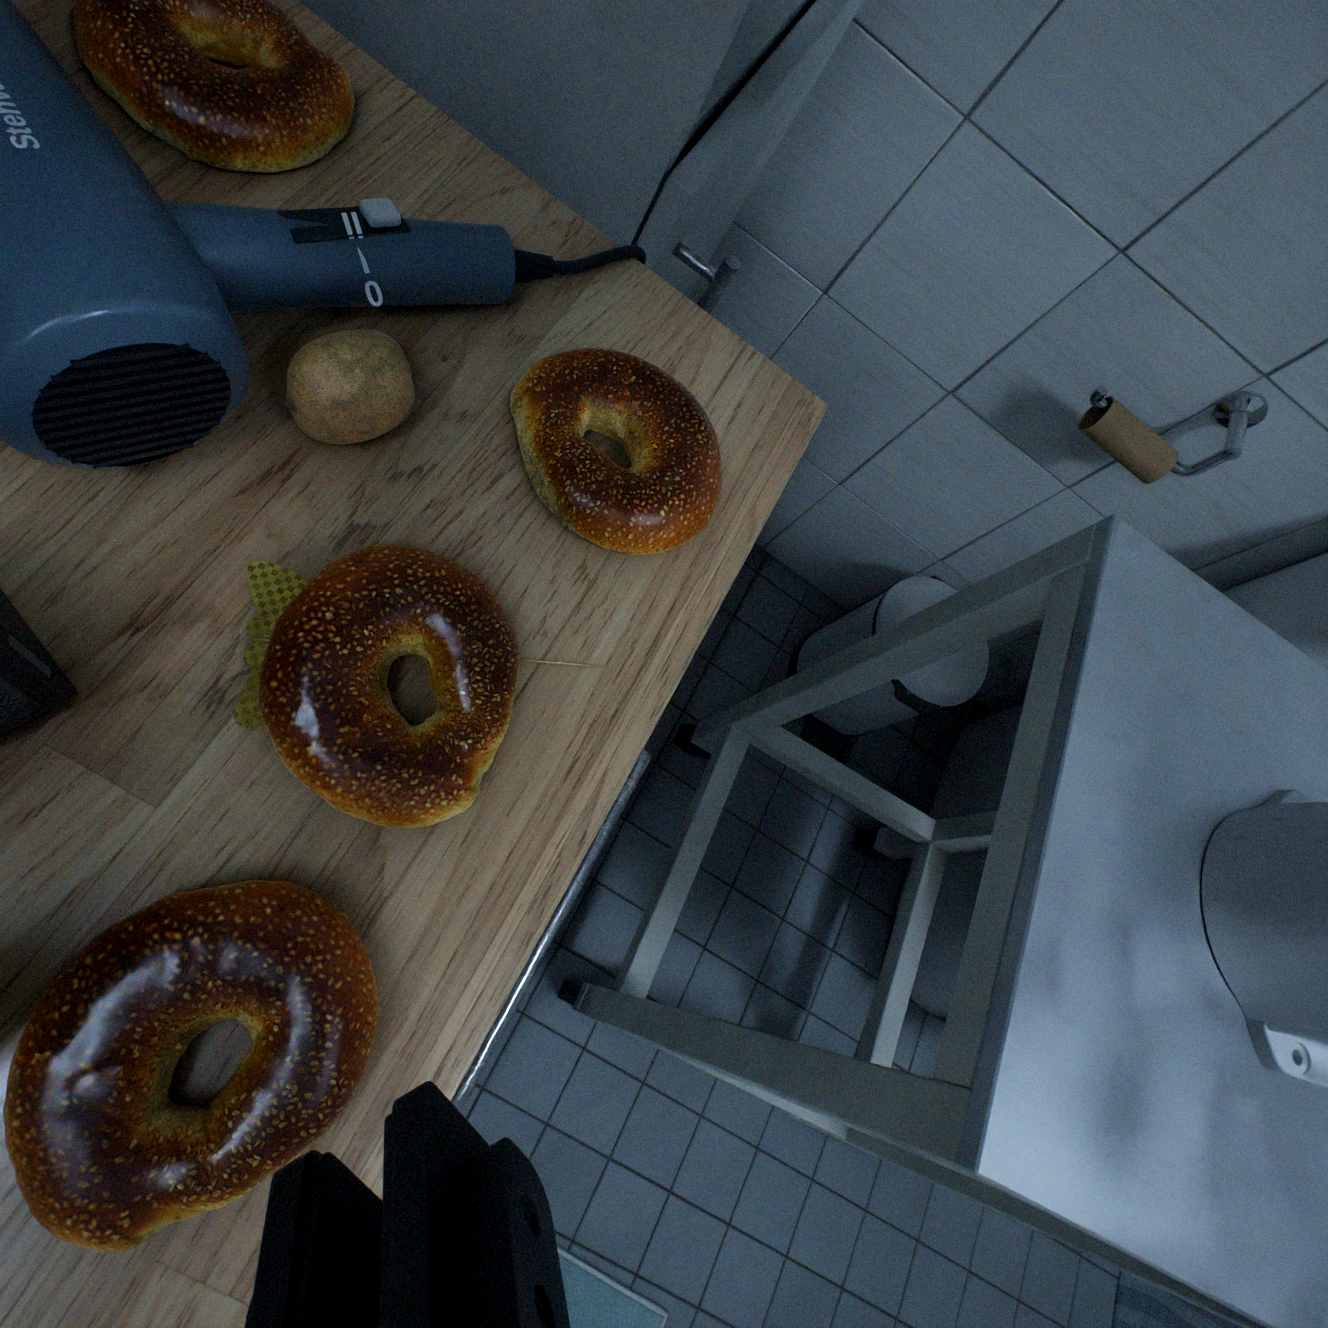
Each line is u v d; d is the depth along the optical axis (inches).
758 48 20.70
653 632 14.66
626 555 14.91
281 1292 3.97
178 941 9.73
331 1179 4.59
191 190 13.88
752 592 56.62
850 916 52.11
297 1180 4.48
